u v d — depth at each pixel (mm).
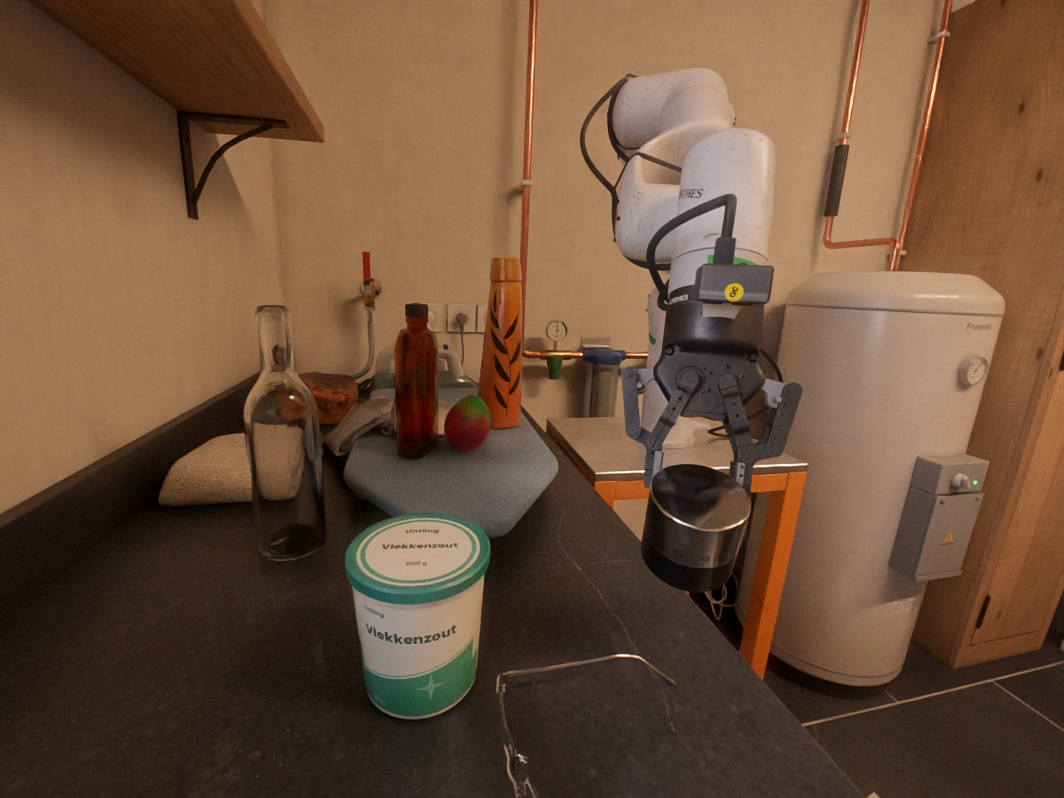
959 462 1127
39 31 428
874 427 1187
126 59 527
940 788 1115
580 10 1231
